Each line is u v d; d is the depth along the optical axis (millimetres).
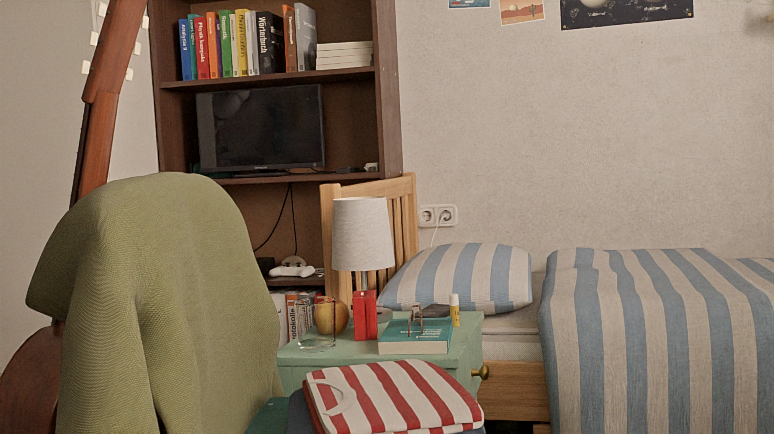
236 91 2608
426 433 918
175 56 2706
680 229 2516
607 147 2546
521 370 1702
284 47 2725
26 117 2372
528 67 2582
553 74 2565
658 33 2477
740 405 1523
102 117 1074
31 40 2344
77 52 2311
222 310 1117
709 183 2482
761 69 2417
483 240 2670
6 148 2399
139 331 763
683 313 1592
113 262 774
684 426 1546
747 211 2463
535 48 2571
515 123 2608
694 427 1542
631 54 2502
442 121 2666
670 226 2522
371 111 2701
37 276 879
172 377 811
